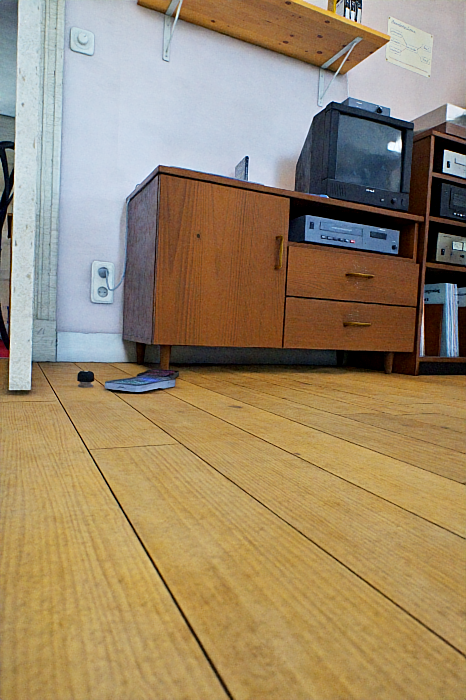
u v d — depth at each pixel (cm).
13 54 473.8
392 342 180.3
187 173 141.0
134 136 179.0
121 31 174.5
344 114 167.6
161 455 56.6
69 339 172.2
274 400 104.6
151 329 142.3
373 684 21.3
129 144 178.5
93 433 65.9
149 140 181.5
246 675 21.5
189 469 51.6
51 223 166.8
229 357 200.2
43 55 163.0
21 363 93.8
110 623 24.7
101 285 175.4
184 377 141.3
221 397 105.2
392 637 24.7
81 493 43.0
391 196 175.9
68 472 48.7
